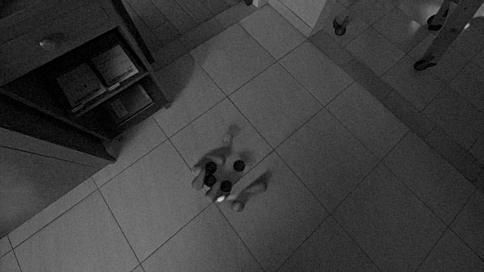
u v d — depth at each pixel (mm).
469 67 1351
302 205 1024
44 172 715
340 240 974
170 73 1270
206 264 926
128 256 928
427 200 1049
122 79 826
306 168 1089
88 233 955
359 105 1229
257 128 1160
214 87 1244
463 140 1170
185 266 921
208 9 1465
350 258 950
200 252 941
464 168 1113
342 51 1367
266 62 1319
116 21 577
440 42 1163
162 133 1134
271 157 1104
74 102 784
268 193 1040
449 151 1145
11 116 554
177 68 1284
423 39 1424
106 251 932
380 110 1222
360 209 1025
